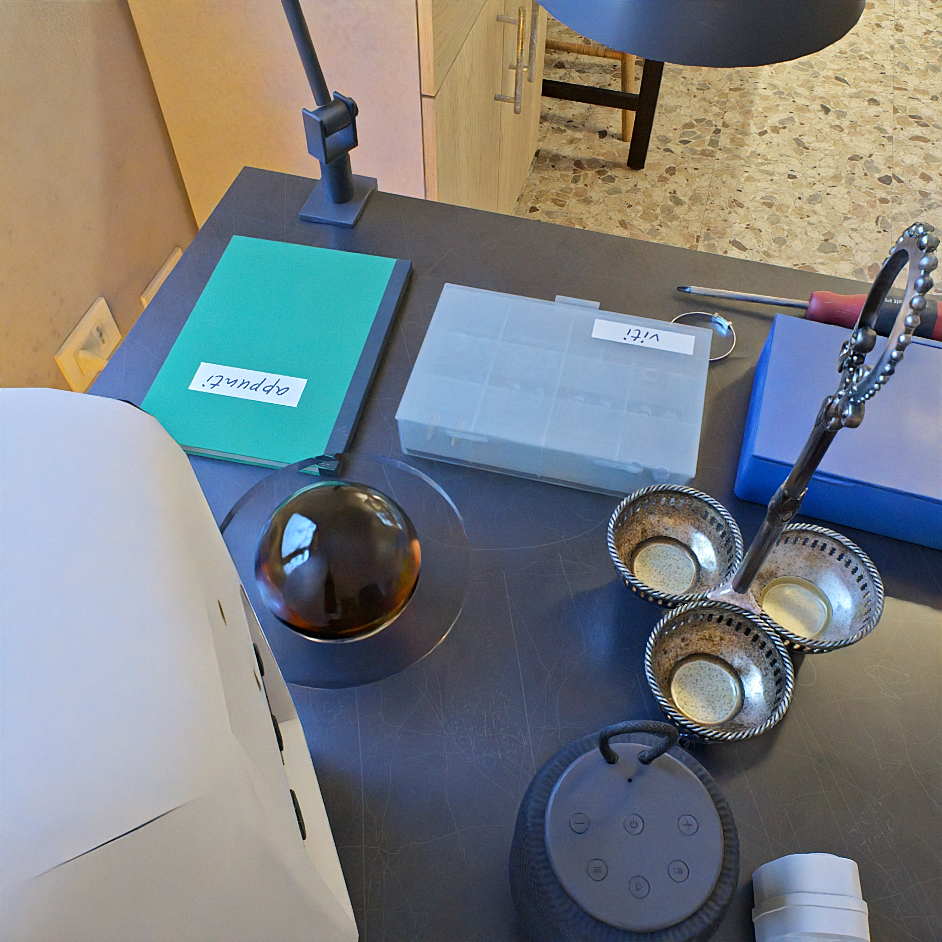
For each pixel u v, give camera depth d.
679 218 1.931
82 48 1.061
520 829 0.367
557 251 0.725
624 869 0.348
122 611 0.196
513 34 1.446
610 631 0.532
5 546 0.199
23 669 0.183
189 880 0.193
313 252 0.708
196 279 0.703
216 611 0.233
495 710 0.504
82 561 0.201
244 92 1.163
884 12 2.436
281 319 0.665
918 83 2.239
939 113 2.165
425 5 1.004
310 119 0.683
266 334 0.656
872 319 0.327
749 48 0.361
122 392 0.636
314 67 0.666
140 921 0.189
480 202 1.494
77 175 1.104
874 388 0.301
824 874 0.407
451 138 1.216
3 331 1.040
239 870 0.203
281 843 0.222
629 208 1.949
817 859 0.410
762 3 0.351
